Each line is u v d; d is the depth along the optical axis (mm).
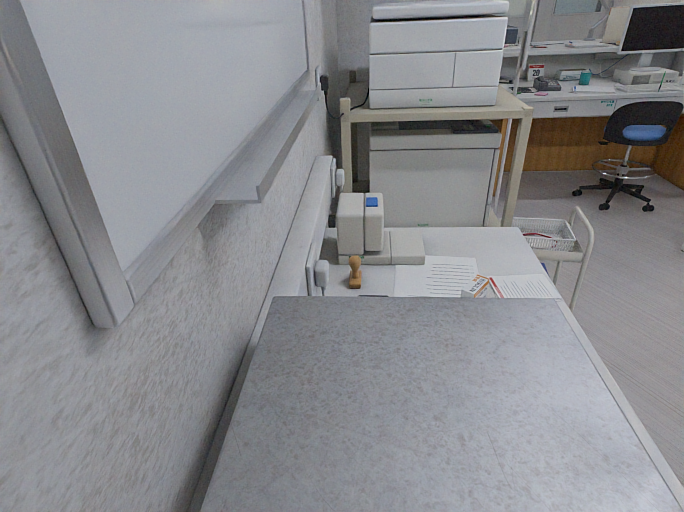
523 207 3482
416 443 352
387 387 403
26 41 190
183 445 379
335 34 1850
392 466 336
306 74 957
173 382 359
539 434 356
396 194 1559
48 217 219
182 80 351
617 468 330
